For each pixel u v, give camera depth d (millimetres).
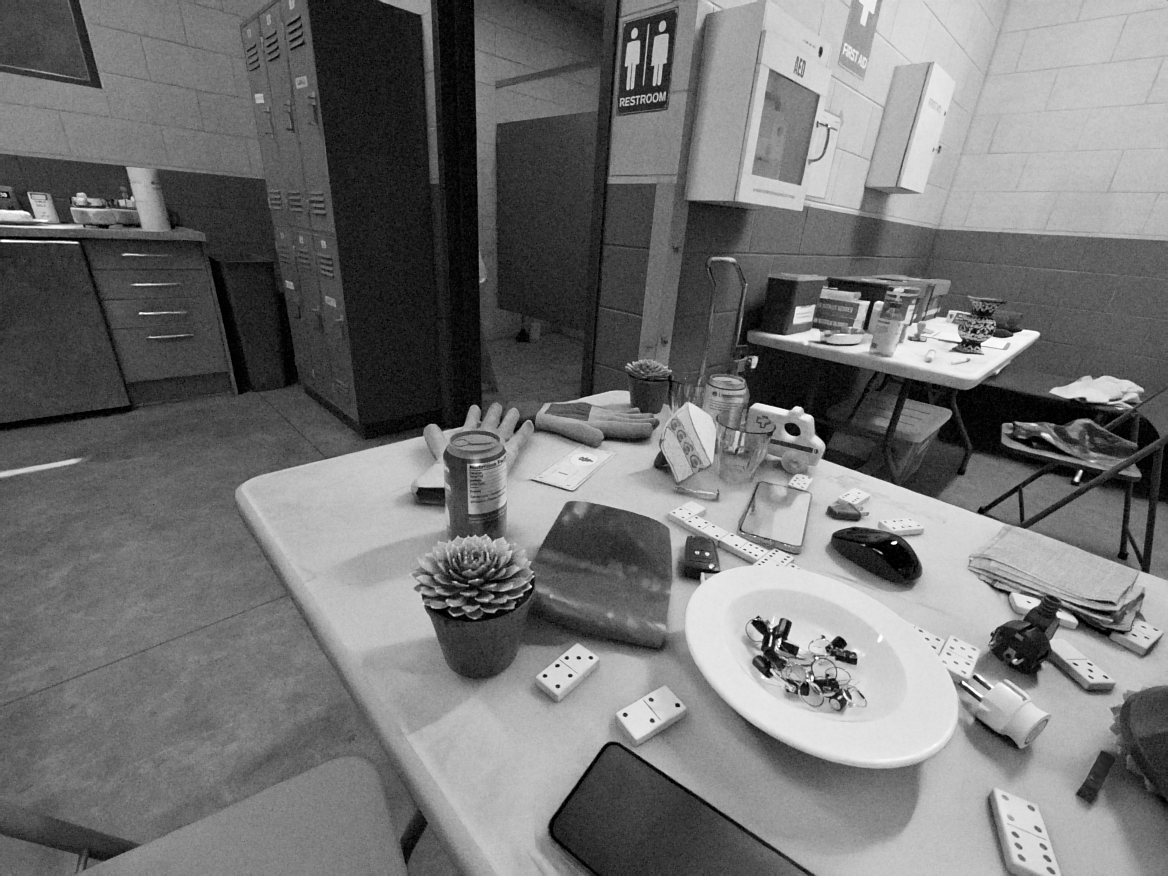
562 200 3824
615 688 402
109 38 2596
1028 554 599
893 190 2416
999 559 587
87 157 2676
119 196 2804
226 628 1383
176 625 1381
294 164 2321
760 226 1840
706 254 1669
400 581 501
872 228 2572
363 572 510
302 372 3008
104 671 1234
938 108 2259
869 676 405
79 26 2566
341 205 2147
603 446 841
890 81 2178
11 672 1214
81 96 2594
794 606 462
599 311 1790
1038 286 3049
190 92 2864
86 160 2677
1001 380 2865
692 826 304
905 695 365
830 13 1708
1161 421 1691
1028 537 627
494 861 289
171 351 2742
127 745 1073
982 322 1776
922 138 2244
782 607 462
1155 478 1614
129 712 1141
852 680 408
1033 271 3050
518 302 4494
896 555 547
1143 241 2713
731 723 380
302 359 2946
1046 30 2785
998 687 383
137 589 1496
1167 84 2537
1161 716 339
